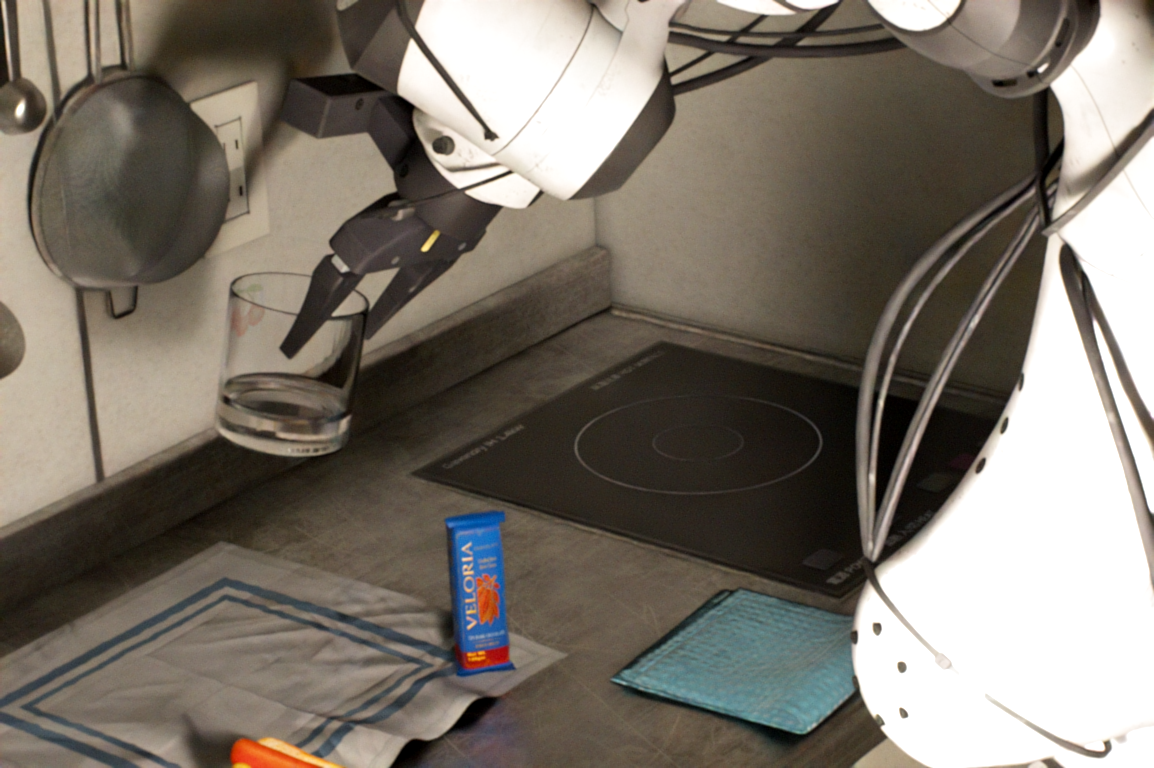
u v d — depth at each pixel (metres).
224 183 1.931
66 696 1.815
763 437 2.158
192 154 2.007
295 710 1.783
